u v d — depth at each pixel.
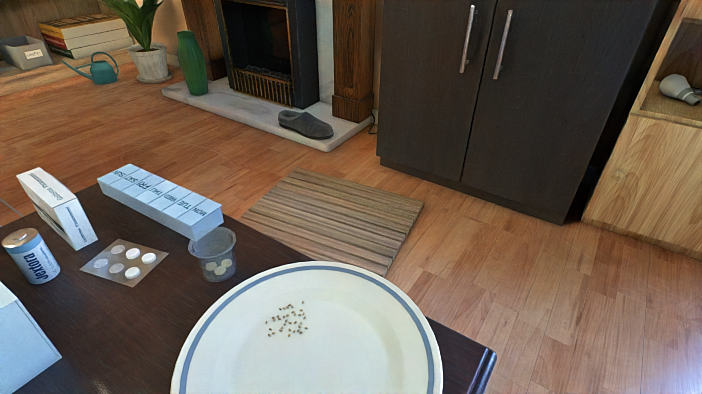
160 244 0.412
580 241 1.171
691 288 1.027
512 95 1.076
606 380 0.822
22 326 0.275
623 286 1.030
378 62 1.663
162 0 2.245
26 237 0.348
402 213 1.243
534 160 1.131
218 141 1.666
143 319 0.336
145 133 1.721
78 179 1.421
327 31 1.703
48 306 0.347
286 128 1.675
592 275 1.061
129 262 0.390
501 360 0.856
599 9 0.881
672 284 1.038
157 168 1.486
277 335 0.319
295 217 1.235
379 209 1.264
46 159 1.533
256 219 1.213
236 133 1.728
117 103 1.986
